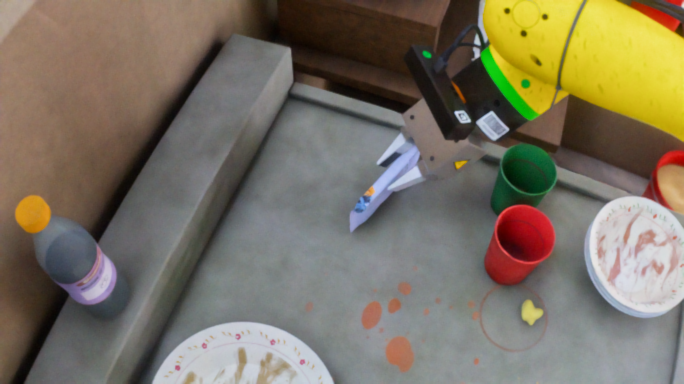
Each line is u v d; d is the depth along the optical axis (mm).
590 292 746
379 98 1649
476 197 821
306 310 743
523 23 489
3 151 501
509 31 501
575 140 1779
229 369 689
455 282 759
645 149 1662
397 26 903
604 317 728
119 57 641
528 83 622
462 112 620
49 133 564
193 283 762
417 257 777
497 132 673
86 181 662
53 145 577
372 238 792
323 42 1002
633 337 711
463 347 716
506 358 706
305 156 857
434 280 761
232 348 688
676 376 666
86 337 632
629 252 747
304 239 792
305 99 900
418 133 733
